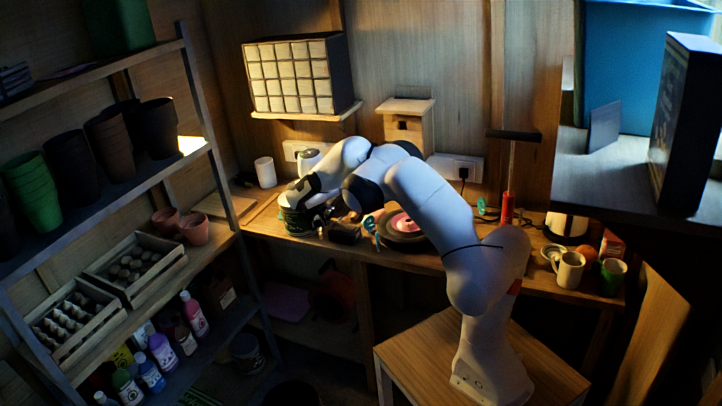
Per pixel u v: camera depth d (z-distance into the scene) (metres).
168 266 1.528
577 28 0.638
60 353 1.113
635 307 1.183
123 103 1.516
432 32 1.469
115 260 1.580
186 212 1.959
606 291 1.160
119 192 1.237
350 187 0.940
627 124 0.678
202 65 1.948
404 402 1.960
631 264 1.221
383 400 1.244
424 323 1.200
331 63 1.519
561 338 1.915
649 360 0.919
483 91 1.500
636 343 1.080
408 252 1.497
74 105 1.408
